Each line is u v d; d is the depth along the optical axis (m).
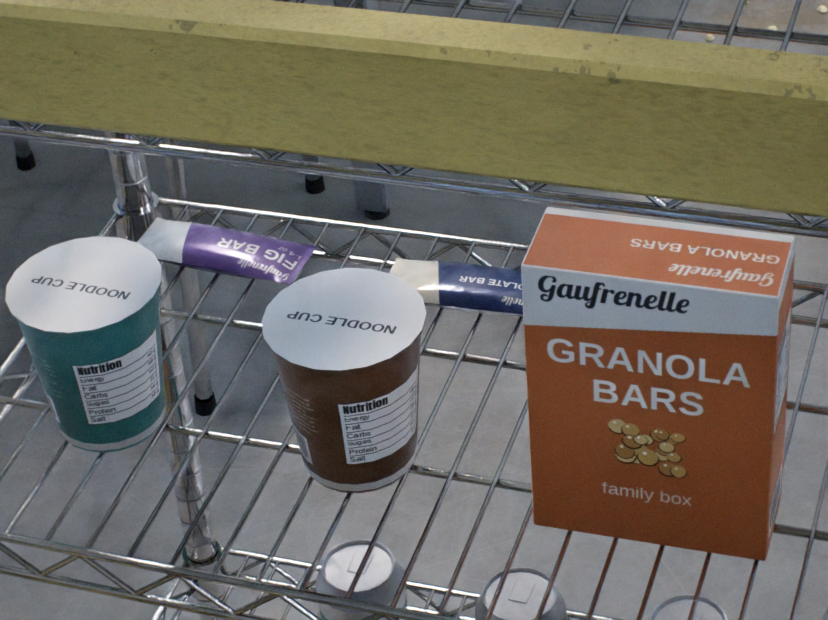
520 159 0.804
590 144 0.789
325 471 1.168
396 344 1.115
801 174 0.766
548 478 1.116
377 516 2.031
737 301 1.002
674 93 0.762
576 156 0.794
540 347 1.060
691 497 1.092
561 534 1.990
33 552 2.024
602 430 1.082
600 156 0.791
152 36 0.825
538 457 1.109
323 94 0.815
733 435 1.056
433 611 1.616
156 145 0.950
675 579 1.929
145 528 1.165
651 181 0.790
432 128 0.809
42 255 1.209
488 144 0.805
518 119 0.793
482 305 1.294
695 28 0.953
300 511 2.045
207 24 0.817
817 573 1.920
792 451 2.061
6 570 1.187
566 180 0.803
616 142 0.784
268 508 2.052
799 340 2.204
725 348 1.022
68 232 2.477
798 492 2.012
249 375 2.227
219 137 0.846
